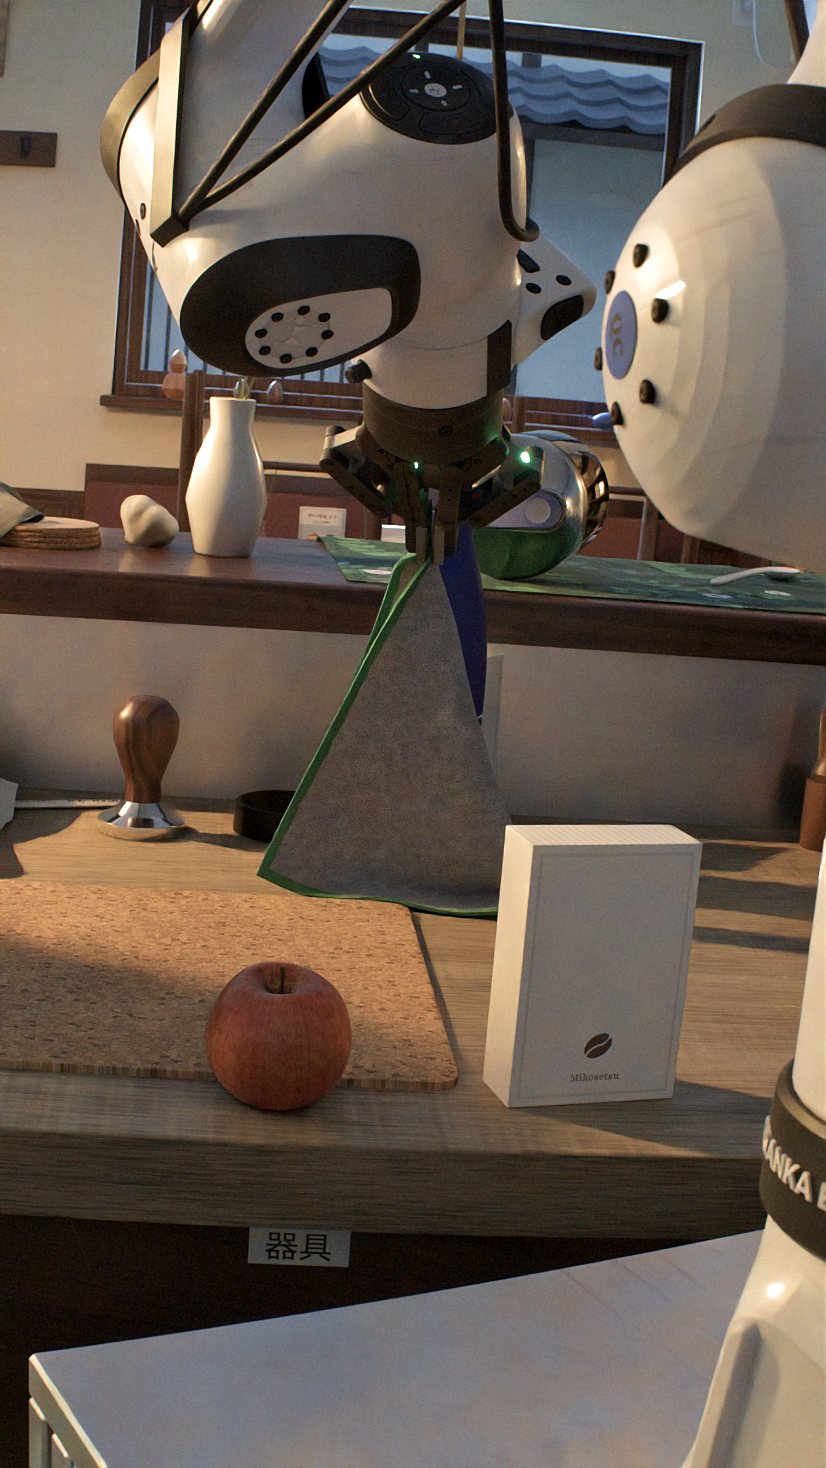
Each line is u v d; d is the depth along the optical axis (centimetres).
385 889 119.4
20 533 147.2
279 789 141.8
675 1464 58.0
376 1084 88.5
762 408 41.7
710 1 466.3
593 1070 88.1
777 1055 96.4
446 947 110.5
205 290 86.5
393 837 119.2
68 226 465.6
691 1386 63.0
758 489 42.9
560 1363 64.1
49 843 125.7
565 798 143.7
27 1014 92.9
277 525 477.7
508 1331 66.1
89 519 473.7
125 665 139.0
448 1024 97.8
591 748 143.0
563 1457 58.1
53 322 470.1
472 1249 86.9
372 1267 86.7
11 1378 86.5
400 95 85.0
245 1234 85.9
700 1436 51.4
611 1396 62.1
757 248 41.4
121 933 106.8
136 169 91.0
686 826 144.0
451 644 116.7
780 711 143.7
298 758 141.4
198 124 89.3
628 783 143.8
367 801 119.0
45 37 455.5
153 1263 85.9
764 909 123.1
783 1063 95.3
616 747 143.2
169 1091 86.1
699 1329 67.0
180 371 468.9
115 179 93.8
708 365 42.2
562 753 142.9
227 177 87.3
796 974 110.0
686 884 87.5
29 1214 81.3
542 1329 66.4
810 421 41.7
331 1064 83.8
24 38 455.1
